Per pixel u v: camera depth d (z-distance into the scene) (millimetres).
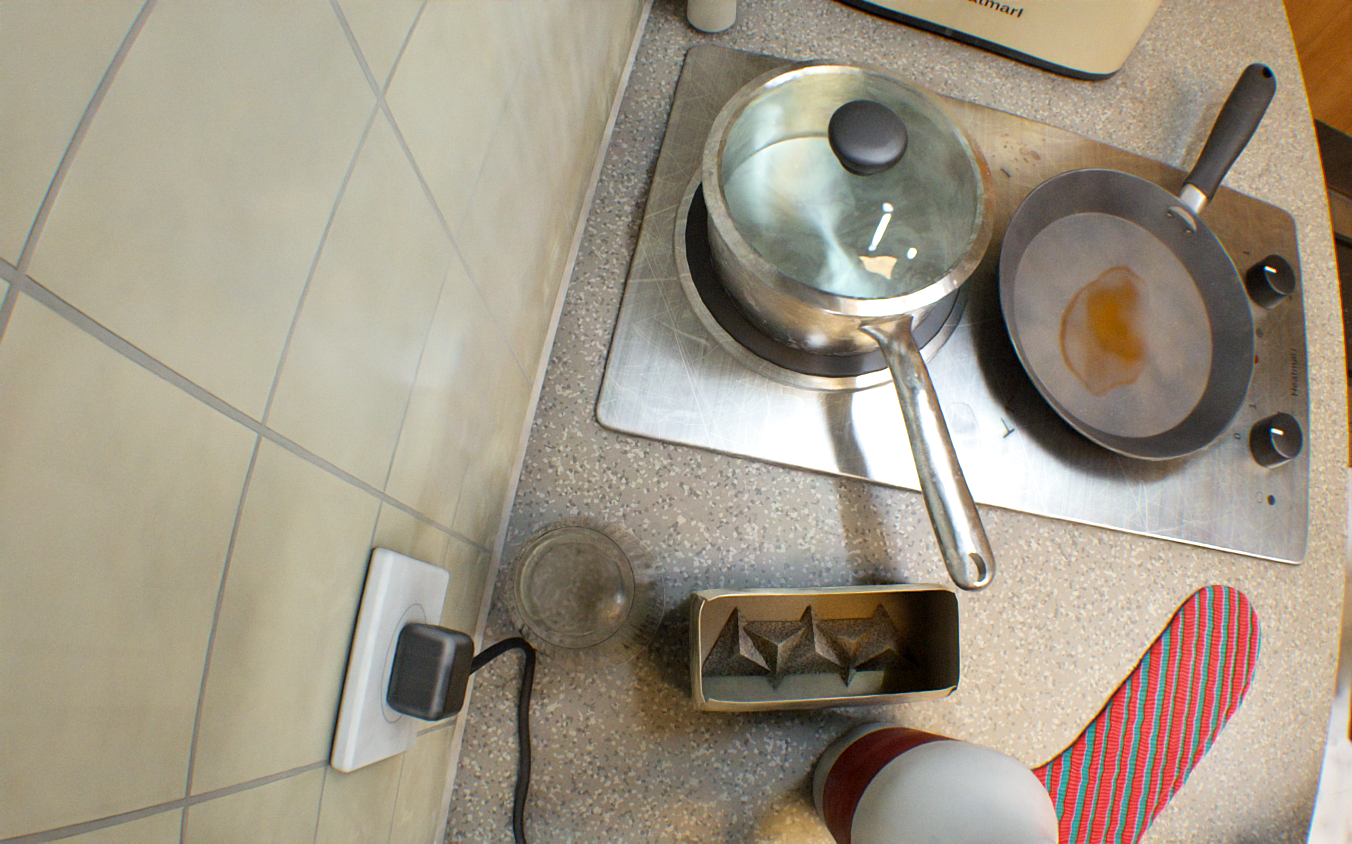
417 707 300
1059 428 510
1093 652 482
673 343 519
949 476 417
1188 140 576
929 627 475
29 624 117
